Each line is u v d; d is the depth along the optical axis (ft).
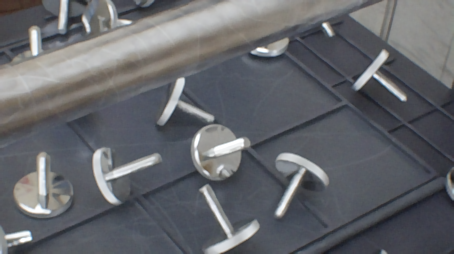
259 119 1.830
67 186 1.627
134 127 1.783
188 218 1.616
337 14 1.395
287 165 1.624
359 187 1.708
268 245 1.584
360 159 1.766
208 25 1.260
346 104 1.874
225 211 1.636
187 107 1.768
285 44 1.981
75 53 1.174
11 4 4.038
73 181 1.662
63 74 1.154
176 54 1.234
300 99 1.887
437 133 1.858
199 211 1.631
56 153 1.712
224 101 1.863
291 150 1.769
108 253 1.543
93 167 1.692
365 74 1.843
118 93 1.203
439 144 1.833
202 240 1.581
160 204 1.636
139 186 1.665
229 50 1.288
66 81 1.153
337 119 1.849
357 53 2.039
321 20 1.380
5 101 1.114
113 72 1.186
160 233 1.585
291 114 1.849
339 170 1.738
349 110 1.873
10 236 1.496
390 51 2.054
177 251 1.558
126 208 1.623
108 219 1.600
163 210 1.626
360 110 1.859
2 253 1.430
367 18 3.898
